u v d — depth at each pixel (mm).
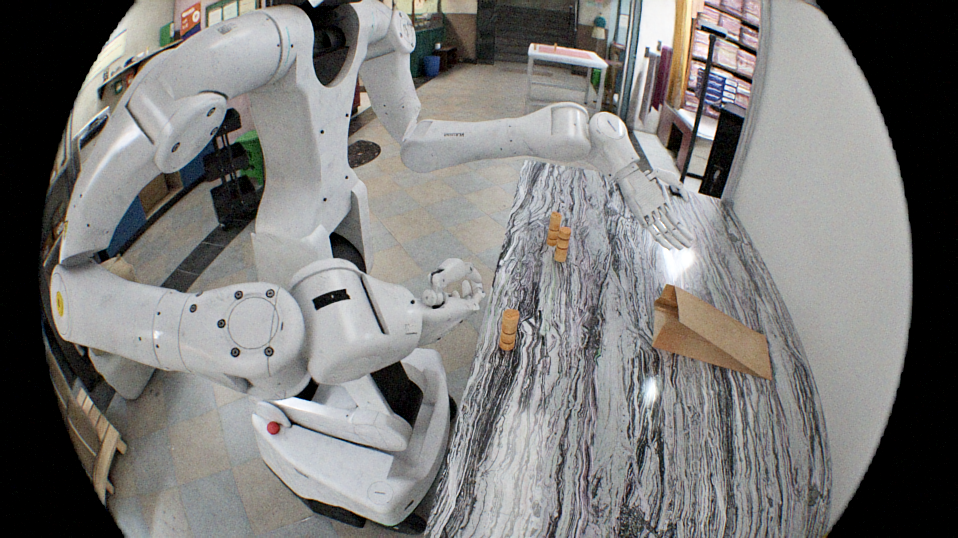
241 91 304
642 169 3322
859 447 307
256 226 524
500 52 7888
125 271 1194
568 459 495
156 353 250
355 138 3617
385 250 2199
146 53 1894
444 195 2710
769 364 608
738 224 1037
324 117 464
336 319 305
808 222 665
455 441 516
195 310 263
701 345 632
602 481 465
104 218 234
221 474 1094
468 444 513
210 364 252
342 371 311
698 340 633
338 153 542
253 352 258
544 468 485
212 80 248
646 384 593
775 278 814
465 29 6814
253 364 255
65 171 1338
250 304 277
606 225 965
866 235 423
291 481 960
